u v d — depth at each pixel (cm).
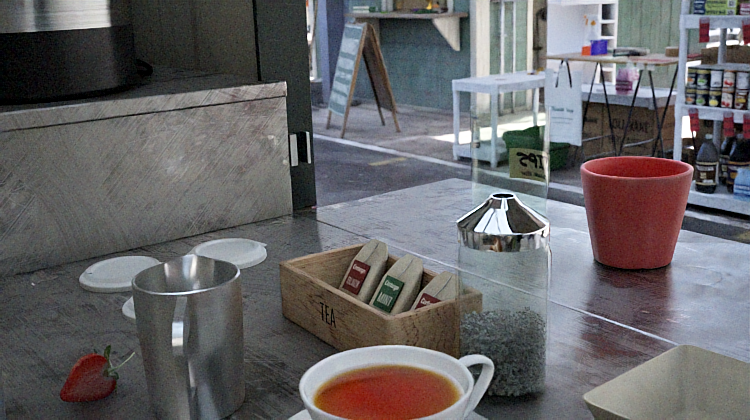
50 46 89.9
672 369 55.9
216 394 57.1
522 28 776.2
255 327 73.3
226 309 56.2
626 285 79.9
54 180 90.0
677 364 56.3
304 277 70.6
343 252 77.4
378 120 770.0
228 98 100.0
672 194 80.8
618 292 78.3
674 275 82.1
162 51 132.8
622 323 71.3
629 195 80.7
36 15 88.6
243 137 102.8
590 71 675.7
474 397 52.7
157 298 54.6
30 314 78.1
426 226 101.5
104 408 60.0
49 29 89.5
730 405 54.2
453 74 774.8
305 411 54.7
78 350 69.9
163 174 97.4
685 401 56.0
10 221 88.0
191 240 99.3
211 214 102.1
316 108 859.4
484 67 754.0
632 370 53.5
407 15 757.5
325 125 753.4
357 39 678.5
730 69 414.8
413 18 804.6
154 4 131.9
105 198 93.7
